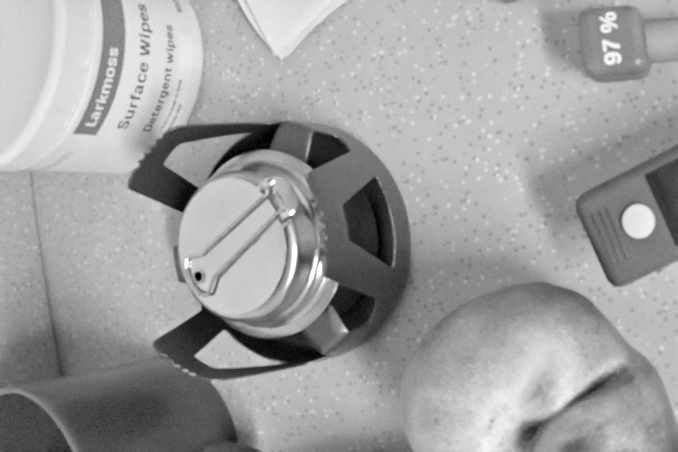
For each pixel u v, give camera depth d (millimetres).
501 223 314
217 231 311
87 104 328
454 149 323
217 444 359
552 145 303
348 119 346
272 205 299
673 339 281
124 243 413
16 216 434
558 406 233
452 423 241
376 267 303
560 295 250
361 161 315
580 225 298
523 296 252
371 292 305
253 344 356
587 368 234
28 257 437
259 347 355
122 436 321
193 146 388
